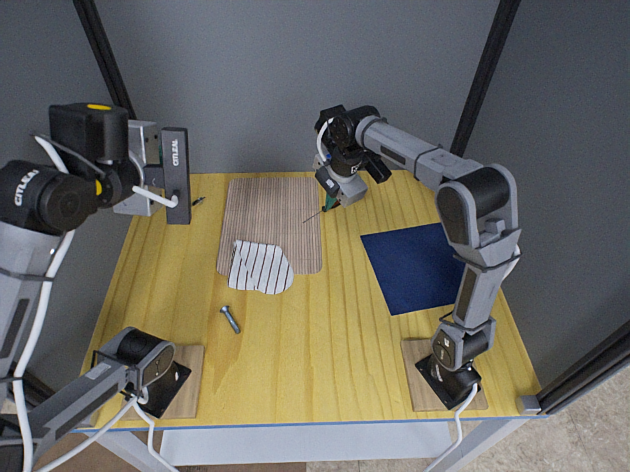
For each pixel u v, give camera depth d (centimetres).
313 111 103.4
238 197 111.2
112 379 58.4
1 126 59.8
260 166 116.6
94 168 42.4
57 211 39.4
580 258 66.3
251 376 79.4
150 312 88.5
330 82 97.5
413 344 82.1
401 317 87.8
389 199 111.2
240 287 92.2
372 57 93.1
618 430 146.3
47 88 71.2
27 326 64.6
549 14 73.0
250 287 92.2
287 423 74.1
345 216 107.1
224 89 98.1
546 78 74.3
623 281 57.6
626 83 56.4
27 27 66.1
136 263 97.0
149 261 97.4
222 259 97.5
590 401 152.8
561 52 70.0
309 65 94.1
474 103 99.6
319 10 85.1
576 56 66.3
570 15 67.5
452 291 91.9
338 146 74.3
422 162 56.7
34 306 66.4
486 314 61.3
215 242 101.3
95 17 82.8
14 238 38.3
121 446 86.8
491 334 66.1
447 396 74.9
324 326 86.4
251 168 117.1
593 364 60.7
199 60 92.4
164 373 70.4
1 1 60.4
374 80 97.4
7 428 46.8
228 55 91.8
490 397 76.9
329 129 75.6
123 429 73.9
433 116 105.5
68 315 76.1
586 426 147.1
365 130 66.6
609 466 138.8
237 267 94.8
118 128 44.5
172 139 49.7
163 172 51.2
